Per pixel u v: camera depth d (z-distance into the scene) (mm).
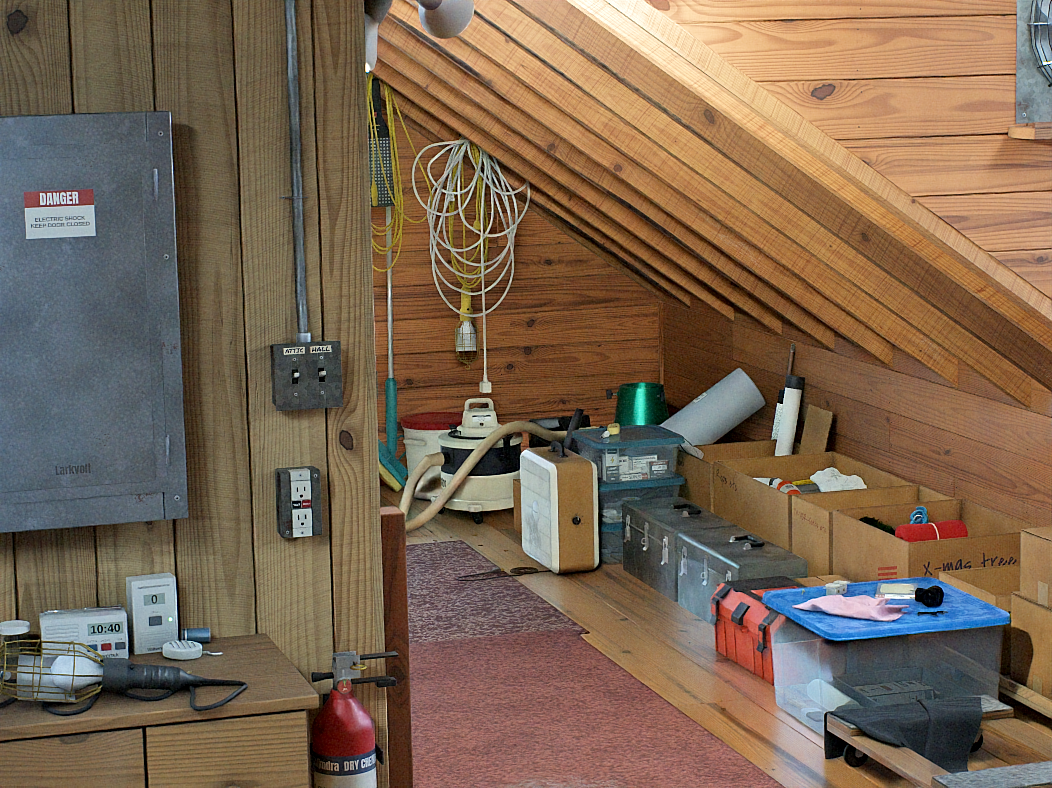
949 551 6988
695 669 7074
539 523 8394
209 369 4172
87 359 3989
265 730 3854
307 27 4140
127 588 4146
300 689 3893
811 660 6880
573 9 6184
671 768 6131
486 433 9207
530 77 7146
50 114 3936
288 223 4177
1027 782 5574
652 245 8822
